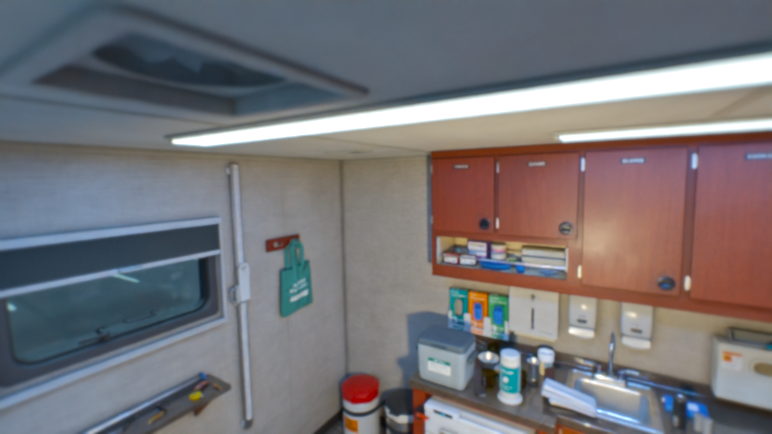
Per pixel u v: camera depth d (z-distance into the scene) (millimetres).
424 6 336
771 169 1344
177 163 1793
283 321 2420
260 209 2231
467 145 1785
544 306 2031
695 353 1776
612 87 559
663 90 585
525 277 1879
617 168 1603
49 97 660
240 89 742
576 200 1702
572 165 1698
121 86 637
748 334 1654
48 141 1326
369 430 2616
